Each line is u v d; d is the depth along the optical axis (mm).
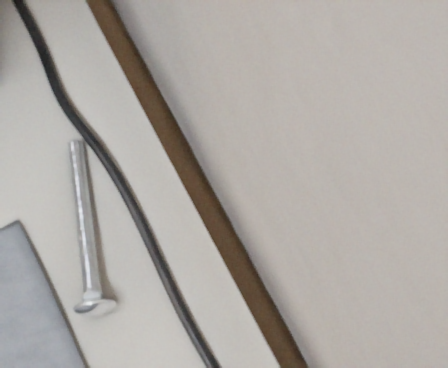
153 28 402
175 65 392
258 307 530
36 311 416
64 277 425
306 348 422
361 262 244
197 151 458
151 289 423
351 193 221
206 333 416
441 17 130
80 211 424
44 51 452
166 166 439
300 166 259
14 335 413
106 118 447
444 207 166
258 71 253
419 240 188
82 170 433
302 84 217
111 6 514
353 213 228
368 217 217
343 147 209
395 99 163
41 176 439
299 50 206
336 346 343
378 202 203
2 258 424
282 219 325
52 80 447
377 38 158
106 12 554
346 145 206
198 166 483
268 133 279
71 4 465
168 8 341
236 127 325
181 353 414
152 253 422
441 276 186
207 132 396
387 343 260
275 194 315
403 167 177
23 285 419
